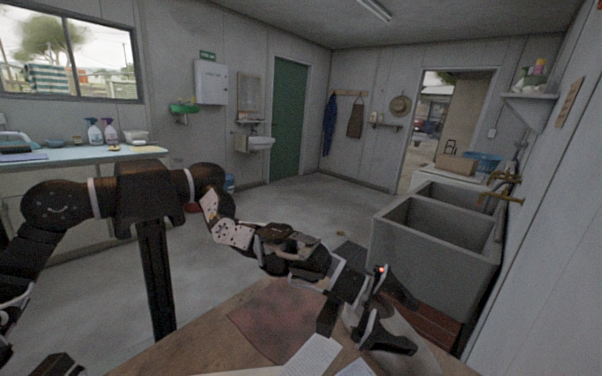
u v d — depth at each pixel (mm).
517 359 442
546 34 2684
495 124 3117
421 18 2610
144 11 2281
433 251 1108
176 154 2888
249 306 673
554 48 2669
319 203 3591
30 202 443
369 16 2691
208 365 519
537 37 2733
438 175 2161
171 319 743
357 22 2916
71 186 481
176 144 2855
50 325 1451
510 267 805
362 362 553
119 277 1862
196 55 2737
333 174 4994
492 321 774
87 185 504
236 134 3268
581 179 469
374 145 4284
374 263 1343
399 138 3972
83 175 1846
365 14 2644
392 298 1320
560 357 303
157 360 519
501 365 519
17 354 1284
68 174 1780
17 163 1578
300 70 4126
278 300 703
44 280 1770
